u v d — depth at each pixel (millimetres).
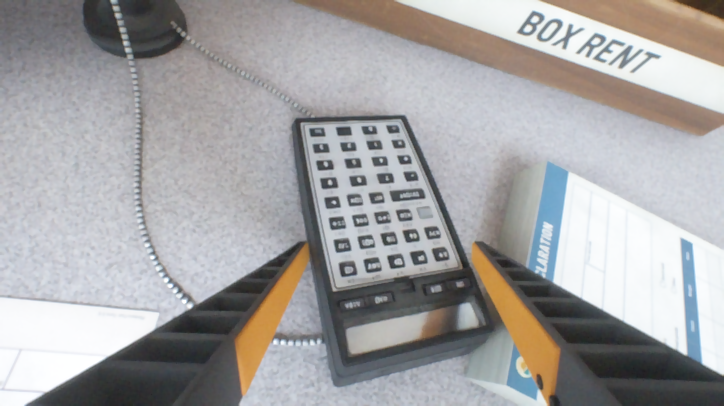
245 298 117
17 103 187
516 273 131
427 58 276
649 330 182
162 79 214
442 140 242
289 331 168
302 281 179
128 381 83
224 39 239
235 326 98
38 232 163
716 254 217
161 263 168
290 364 162
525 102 279
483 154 245
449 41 273
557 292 115
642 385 71
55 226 165
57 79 199
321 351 167
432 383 172
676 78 264
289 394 157
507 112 269
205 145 201
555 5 235
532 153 256
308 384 160
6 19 208
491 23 254
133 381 82
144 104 204
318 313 174
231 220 185
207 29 239
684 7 223
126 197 178
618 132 289
